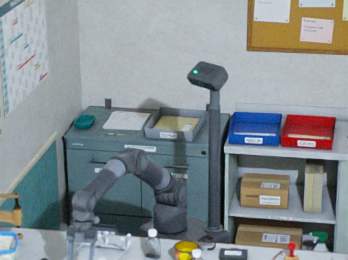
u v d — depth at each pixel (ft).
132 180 17.046
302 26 17.120
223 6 17.302
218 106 13.342
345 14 16.907
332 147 16.365
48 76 16.300
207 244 12.935
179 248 12.524
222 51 17.606
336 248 16.808
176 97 18.092
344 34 17.043
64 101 17.316
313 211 16.978
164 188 13.502
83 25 17.914
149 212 17.214
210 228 13.990
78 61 18.069
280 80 17.604
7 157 14.539
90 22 17.867
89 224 11.594
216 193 13.795
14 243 12.443
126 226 17.401
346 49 17.133
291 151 16.235
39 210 16.172
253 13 17.201
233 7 17.275
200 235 13.889
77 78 18.068
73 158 17.101
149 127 17.070
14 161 14.860
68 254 12.697
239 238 17.451
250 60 17.571
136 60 17.971
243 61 17.602
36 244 12.970
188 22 17.526
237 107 17.887
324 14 16.980
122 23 17.761
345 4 16.845
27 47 15.104
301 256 12.611
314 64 17.382
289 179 17.421
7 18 14.154
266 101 17.798
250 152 16.375
